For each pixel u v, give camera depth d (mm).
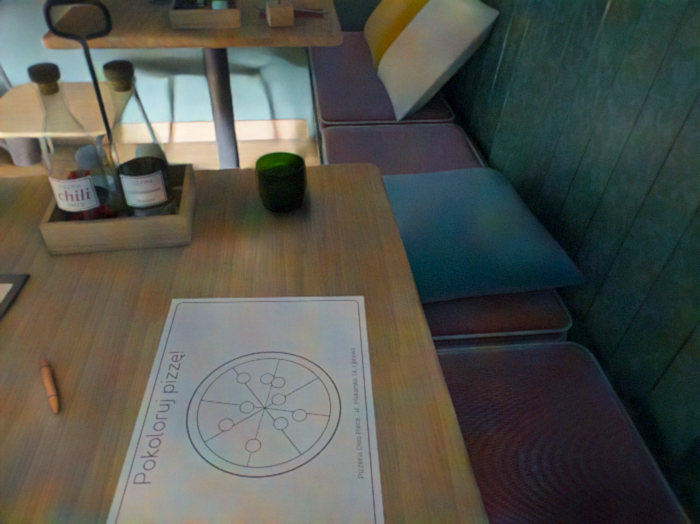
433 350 572
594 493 754
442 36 1559
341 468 466
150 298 621
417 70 1598
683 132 820
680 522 729
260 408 510
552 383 897
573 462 789
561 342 974
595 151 1040
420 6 1855
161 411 506
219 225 731
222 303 616
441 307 1029
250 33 1343
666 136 855
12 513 432
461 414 848
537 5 1277
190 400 516
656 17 882
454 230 1012
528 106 1313
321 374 542
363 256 687
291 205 771
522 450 802
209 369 544
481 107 1603
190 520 430
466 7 1545
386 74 1746
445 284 963
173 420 499
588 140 1064
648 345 887
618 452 803
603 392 888
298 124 2522
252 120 2493
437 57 1567
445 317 1009
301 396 522
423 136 1562
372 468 466
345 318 602
